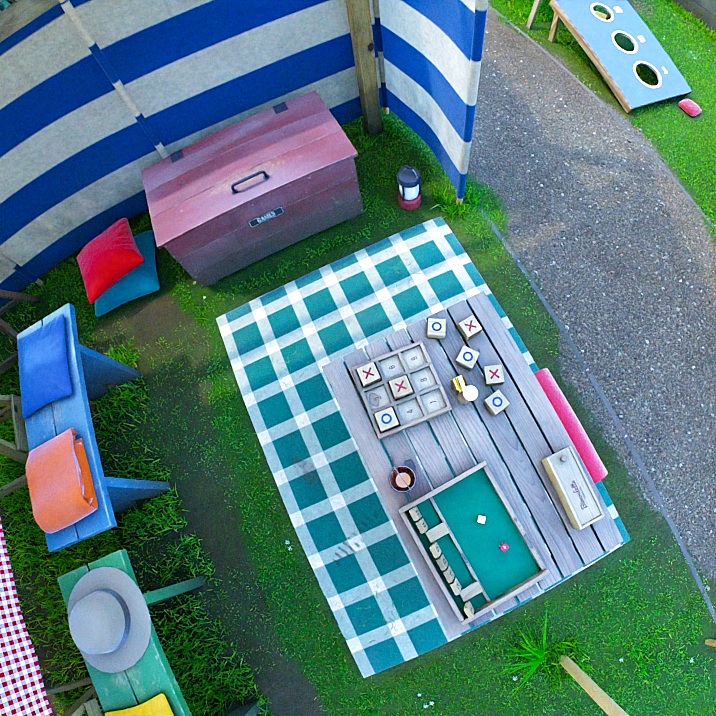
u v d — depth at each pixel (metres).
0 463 1.648
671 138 1.946
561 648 1.284
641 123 1.989
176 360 1.762
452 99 1.470
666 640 1.254
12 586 0.929
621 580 1.347
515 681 1.275
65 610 1.454
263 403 1.666
